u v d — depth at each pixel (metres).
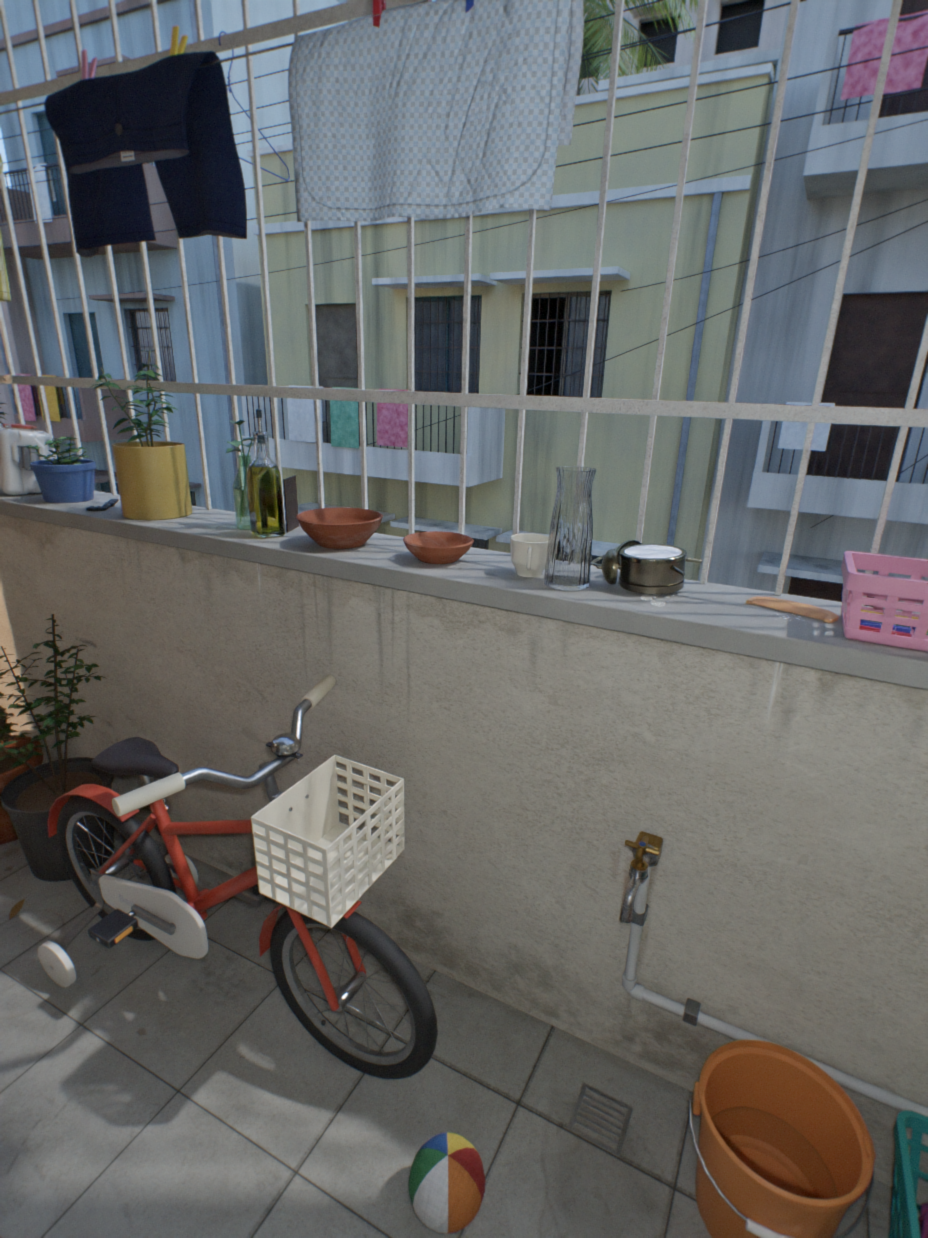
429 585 1.233
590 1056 1.419
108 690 1.918
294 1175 1.197
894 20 0.890
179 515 1.646
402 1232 1.122
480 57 0.787
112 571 1.746
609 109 1.069
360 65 0.853
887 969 1.094
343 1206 1.155
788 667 1.027
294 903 1.138
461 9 0.784
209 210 1.018
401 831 1.270
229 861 1.886
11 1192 1.166
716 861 1.180
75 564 1.813
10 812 1.761
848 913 1.097
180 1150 1.231
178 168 1.050
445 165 0.843
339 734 1.530
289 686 1.561
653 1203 1.171
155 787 1.061
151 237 1.149
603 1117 1.302
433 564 1.299
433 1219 1.077
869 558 1.036
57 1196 1.161
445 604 1.289
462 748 1.374
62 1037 1.432
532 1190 1.184
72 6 1.491
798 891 1.126
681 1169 1.222
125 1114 1.288
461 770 1.392
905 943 1.068
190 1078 1.355
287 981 1.405
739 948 1.210
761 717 1.069
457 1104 1.319
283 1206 1.153
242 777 1.163
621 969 1.349
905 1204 0.953
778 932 1.165
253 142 1.380
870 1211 1.171
